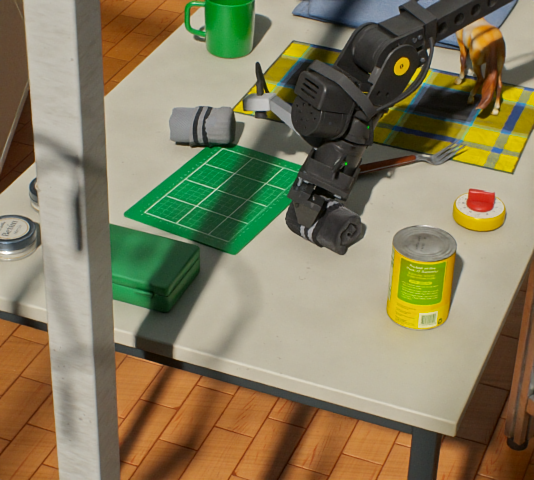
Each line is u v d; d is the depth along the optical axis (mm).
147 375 2807
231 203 1922
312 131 1734
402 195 1956
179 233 1858
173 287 1713
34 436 2651
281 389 1681
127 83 2206
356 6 2438
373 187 1972
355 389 1610
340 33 2374
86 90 1252
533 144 2083
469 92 2209
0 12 3473
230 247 1835
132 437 2656
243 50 2282
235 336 1685
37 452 2615
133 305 1730
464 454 2642
